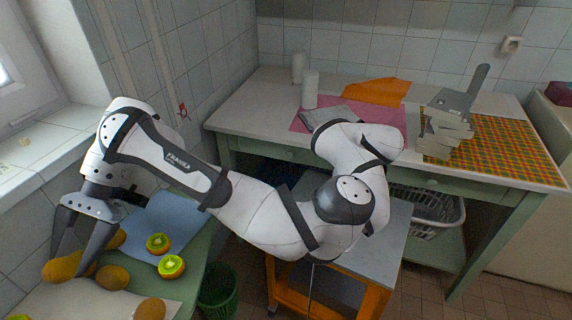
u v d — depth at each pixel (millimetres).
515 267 1453
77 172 734
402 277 1583
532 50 1262
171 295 609
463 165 977
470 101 954
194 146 1226
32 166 622
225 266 1366
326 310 1240
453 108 920
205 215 771
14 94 699
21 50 695
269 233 493
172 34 964
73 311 584
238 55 1444
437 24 1313
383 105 1293
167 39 946
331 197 506
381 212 596
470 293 1512
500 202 1023
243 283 1565
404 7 1313
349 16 1407
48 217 686
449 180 1033
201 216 768
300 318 1425
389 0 1315
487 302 1476
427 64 1428
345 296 1184
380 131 784
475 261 1235
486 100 1324
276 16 1516
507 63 1320
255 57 1646
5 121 693
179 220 760
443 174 1026
